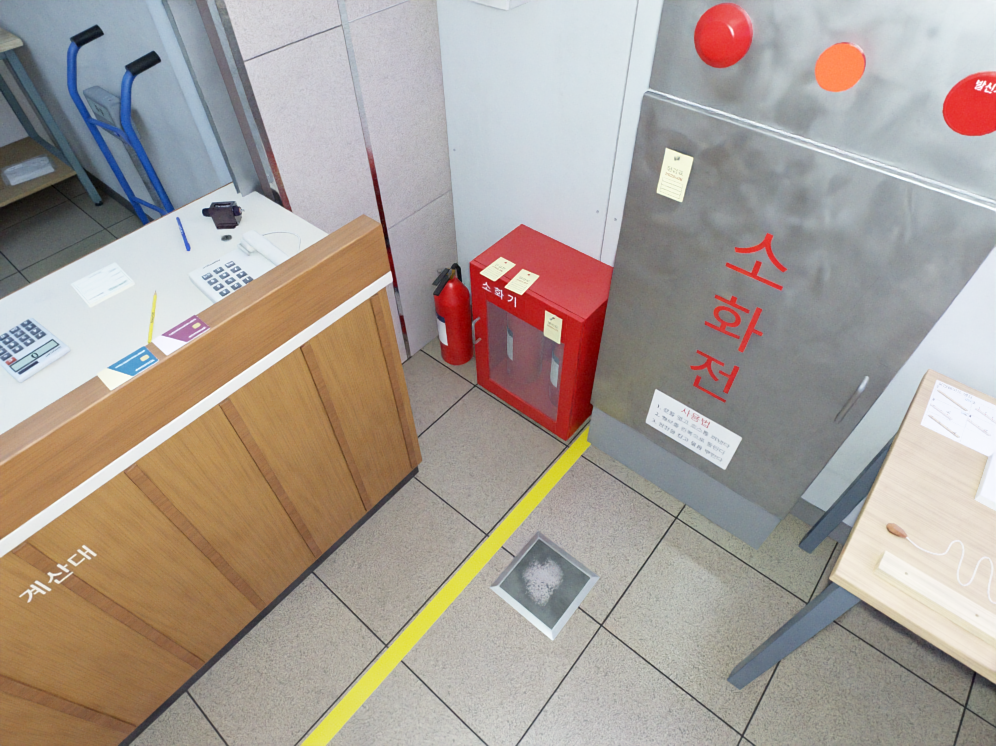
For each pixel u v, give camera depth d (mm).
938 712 1505
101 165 2924
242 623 1582
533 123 1627
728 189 1126
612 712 1523
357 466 1648
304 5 1314
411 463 1876
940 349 1257
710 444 1610
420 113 1753
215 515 1289
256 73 1307
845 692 1542
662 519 1882
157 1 1324
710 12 957
